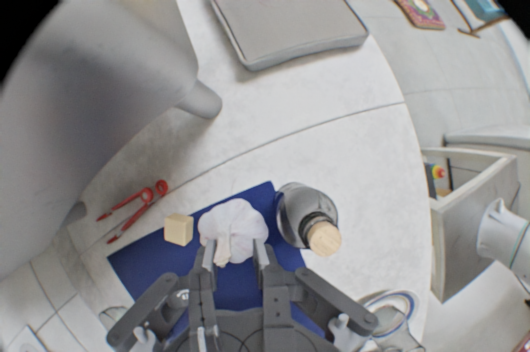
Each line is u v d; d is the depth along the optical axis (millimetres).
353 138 163
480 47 470
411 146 159
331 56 138
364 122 157
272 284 103
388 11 604
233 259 159
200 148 175
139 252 216
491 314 368
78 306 204
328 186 179
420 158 162
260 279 126
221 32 132
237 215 150
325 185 179
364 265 203
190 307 75
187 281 104
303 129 166
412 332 242
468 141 642
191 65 63
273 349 59
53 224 92
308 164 174
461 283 342
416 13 507
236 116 164
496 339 265
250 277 213
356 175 174
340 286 214
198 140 172
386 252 197
